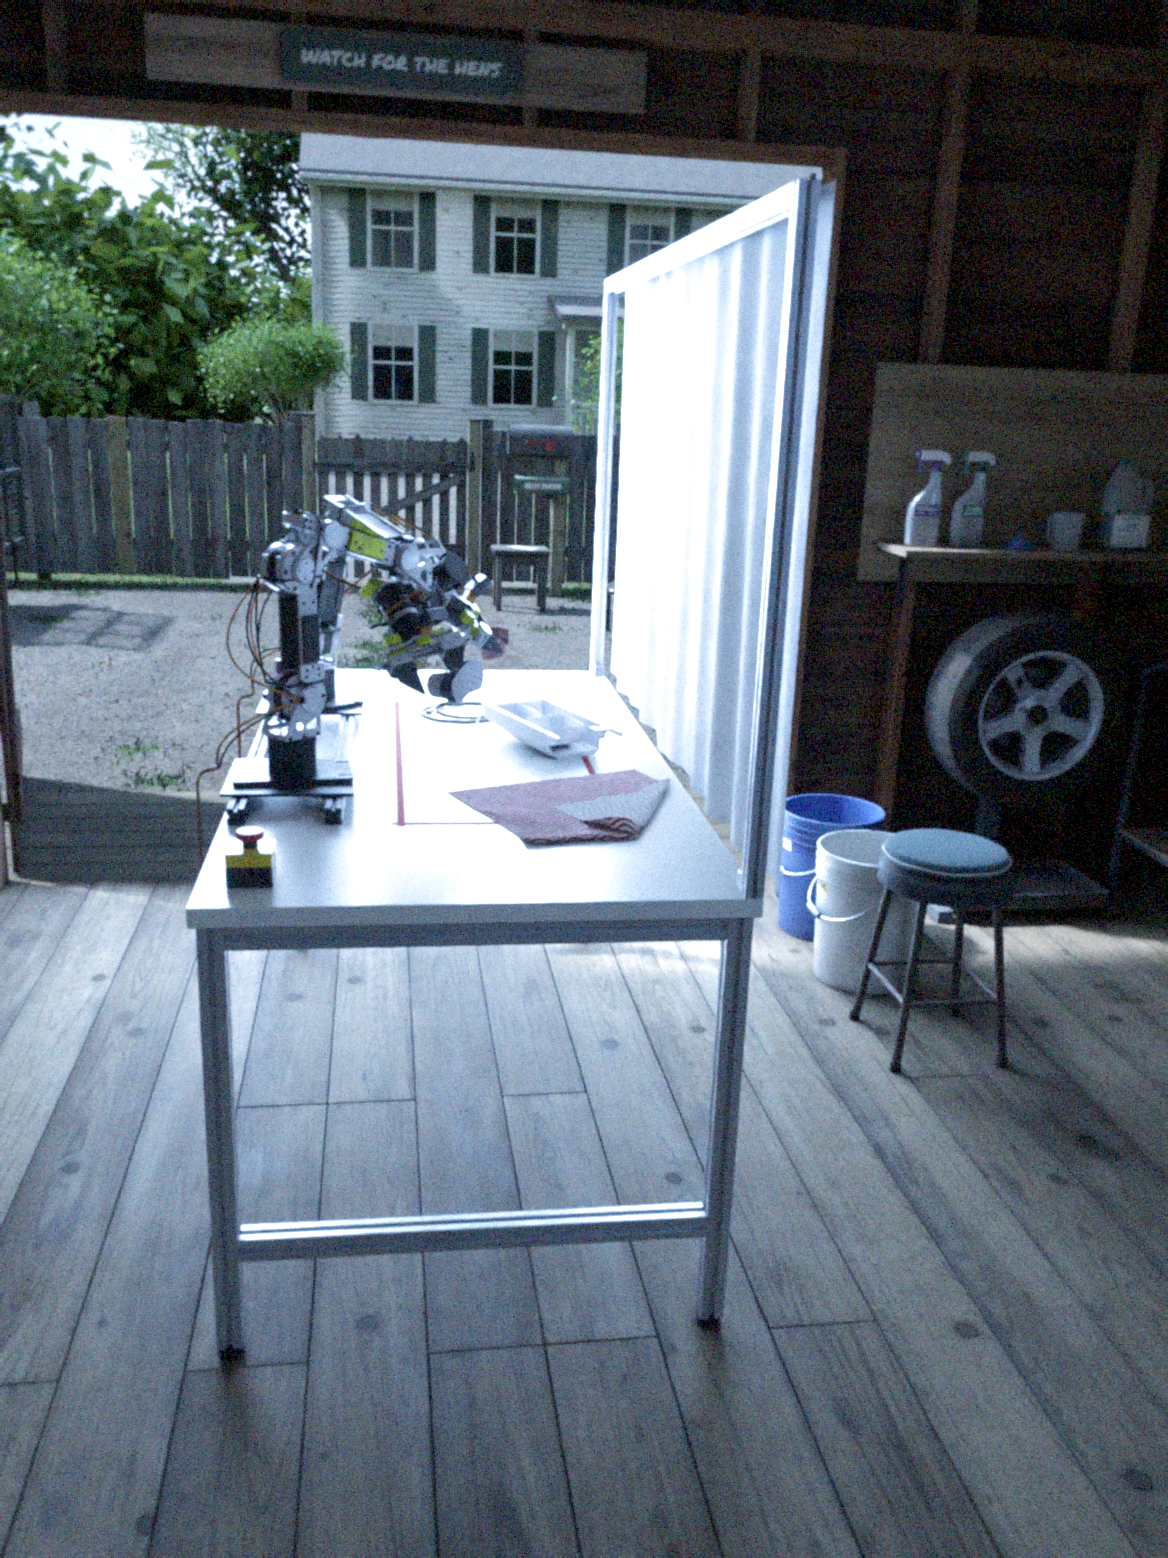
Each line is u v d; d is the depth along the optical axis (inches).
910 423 154.48
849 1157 107.22
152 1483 72.97
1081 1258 95.50
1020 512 159.60
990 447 156.74
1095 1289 92.17
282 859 81.35
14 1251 91.84
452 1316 87.02
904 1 145.07
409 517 402.78
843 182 146.14
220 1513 71.16
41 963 136.97
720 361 91.40
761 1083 118.35
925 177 150.71
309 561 89.13
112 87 136.07
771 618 73.05
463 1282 90.39
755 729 75.56
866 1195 102.14
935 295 151.32
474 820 90.14
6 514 331.72
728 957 79.09
